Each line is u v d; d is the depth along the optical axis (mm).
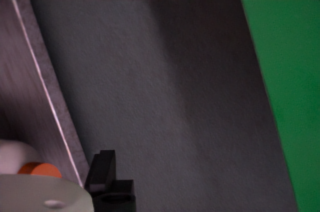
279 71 272
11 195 201
